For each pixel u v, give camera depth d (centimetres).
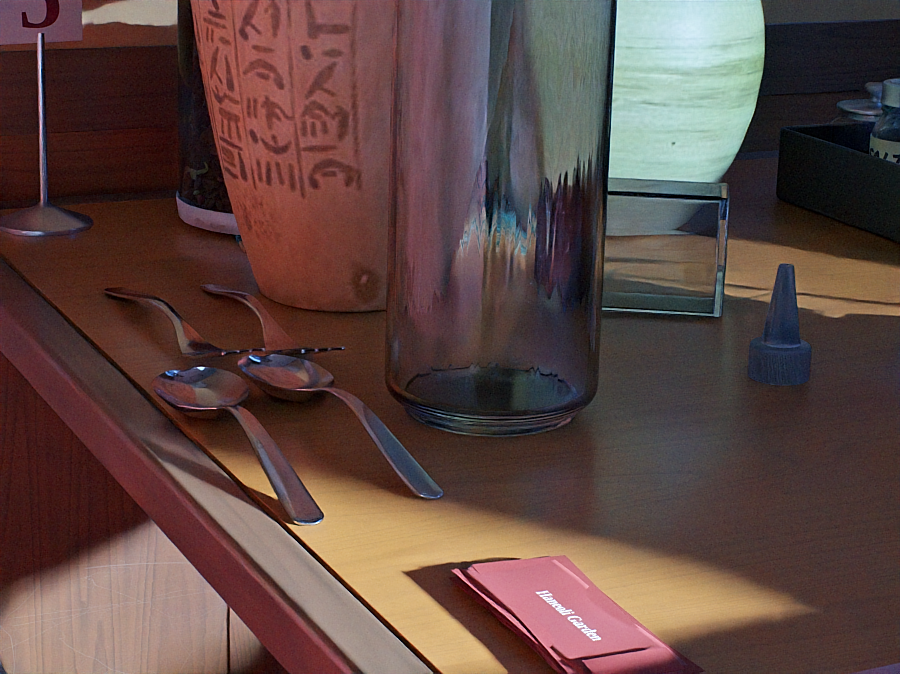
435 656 75.1
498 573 80.9
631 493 91.5
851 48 168.0
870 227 139.1
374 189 113.3
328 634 76.6
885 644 77.2
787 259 132.2
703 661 75.3
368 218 114.1
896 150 137.5
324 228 114.4
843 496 91.9
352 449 95.9
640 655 73.7
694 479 93.4
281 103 111.5
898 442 99.0
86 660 154.7
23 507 149.6
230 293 116.6
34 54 141.1
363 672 73.7
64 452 149.8
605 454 96.2
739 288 125.1
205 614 157.8
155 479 93.1
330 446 96.2
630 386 106.1
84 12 142.3
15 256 127.4
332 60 109.7
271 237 116.1
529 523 87.7
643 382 106.8
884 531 88.0
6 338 116.4
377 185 113.2
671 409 102.8
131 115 145.0
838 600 80.9
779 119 167.2
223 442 96.3
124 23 143.6
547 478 93.0
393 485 91.6
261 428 92.7
